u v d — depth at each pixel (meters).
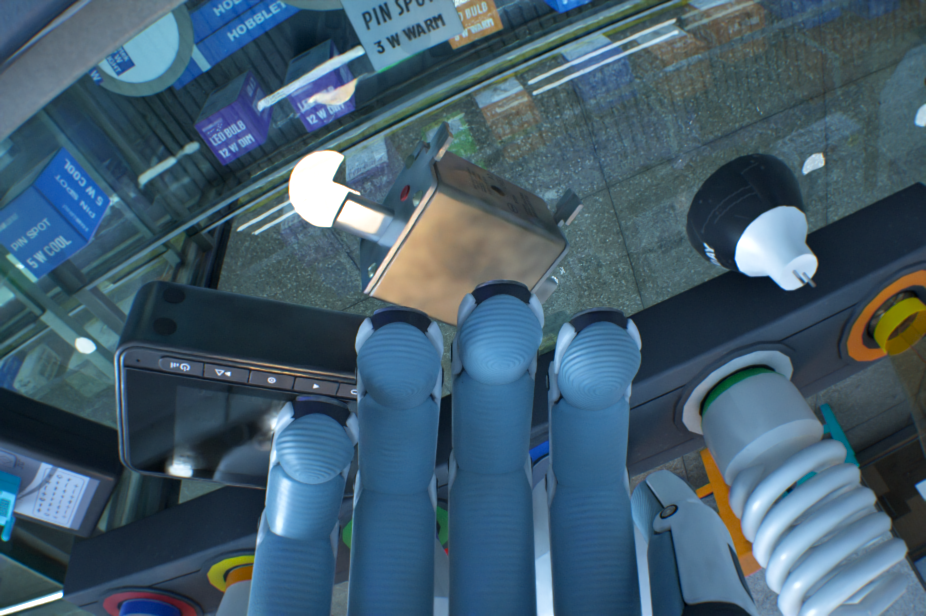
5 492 0.210
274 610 0.093
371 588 0.102
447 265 0.180
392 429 0.104
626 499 0.114
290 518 0.098
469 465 0.118
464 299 0.095
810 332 0.225
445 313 0.192
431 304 0.189
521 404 0.111
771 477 0.191
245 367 0.185
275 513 0.099
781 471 0.189
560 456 0.114
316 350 0.197
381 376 0.086
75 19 0.122
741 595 0.084
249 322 0.195
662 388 0.230
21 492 0.226
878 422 2.438
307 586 0.096
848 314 0.222
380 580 0.103
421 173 0.171
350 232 0.182
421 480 0.112
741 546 1.946
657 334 0.237
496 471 0.117
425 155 0.173
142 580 0.270
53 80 0.130
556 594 0.108
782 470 0.189
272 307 0.205
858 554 2.054
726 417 0.218
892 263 0.208
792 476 0.187
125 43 0.130
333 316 0.214
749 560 1.976
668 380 0.227
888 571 1.954
